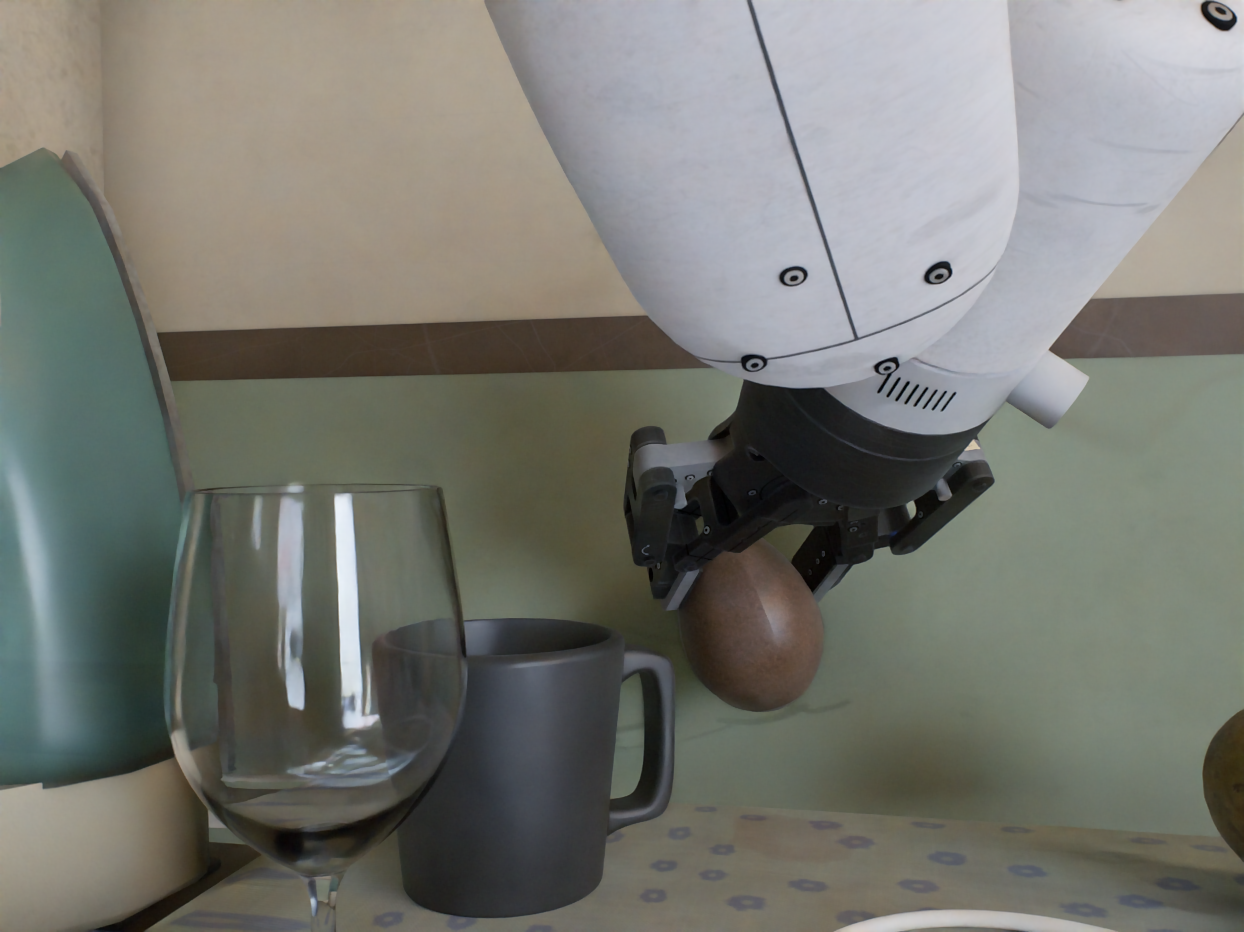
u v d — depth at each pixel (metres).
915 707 0.510
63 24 0.572
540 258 0.546
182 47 0.587
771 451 0.372
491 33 0.550
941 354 0.310
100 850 0.380
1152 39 0.237
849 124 0.176
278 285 0.578
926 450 0.346
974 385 0.320
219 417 0.586
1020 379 0.331
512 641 0.427
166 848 0.402
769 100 0.170
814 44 0.164
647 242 0.199
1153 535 0.486
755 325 0.215
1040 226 0.271
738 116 0.172
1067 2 0.239
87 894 0.377
